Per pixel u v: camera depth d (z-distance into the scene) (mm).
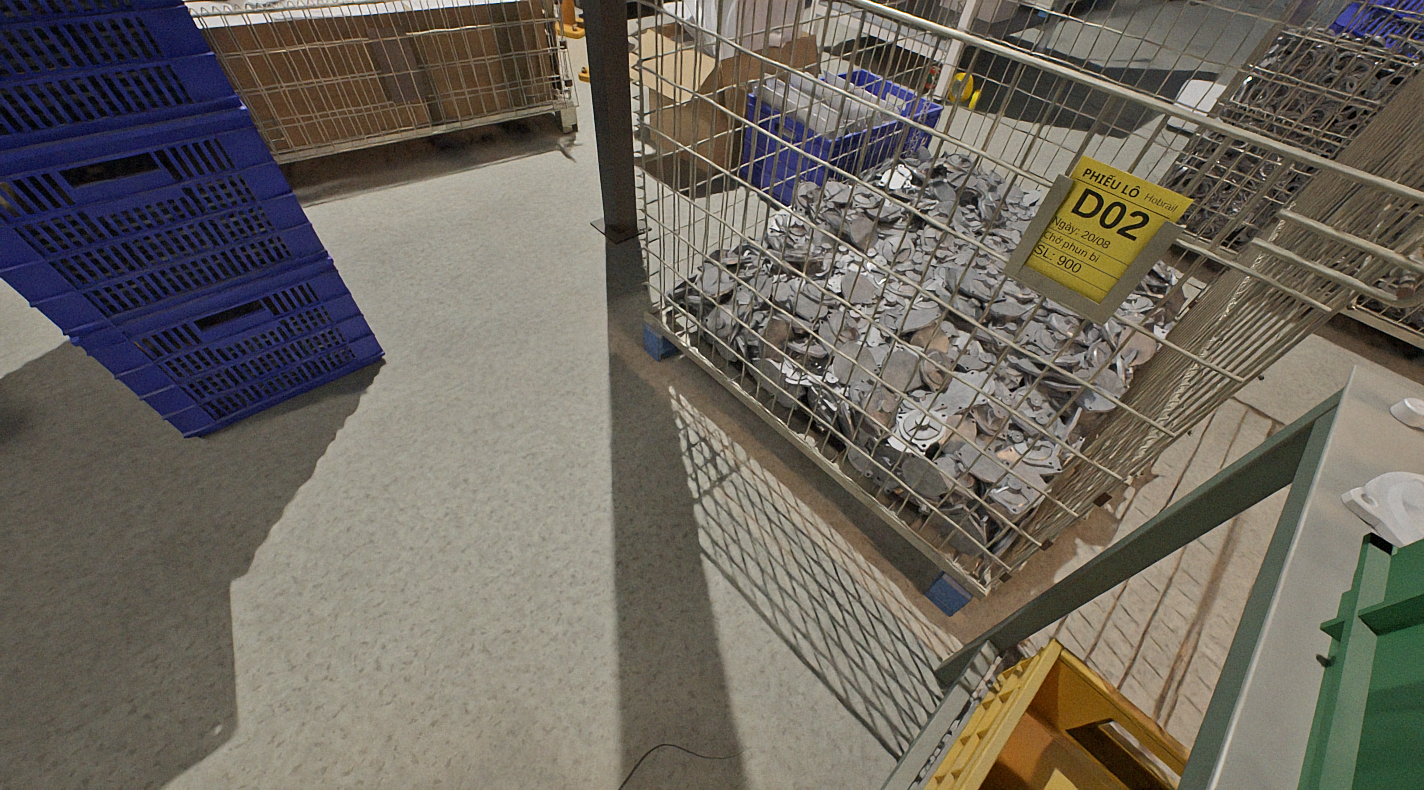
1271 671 249
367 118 1806
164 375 1051
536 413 1298
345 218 1732
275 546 1039
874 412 1015
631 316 1550
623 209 1744
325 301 1176
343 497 1116
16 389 1215
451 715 887
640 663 962
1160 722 974
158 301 980
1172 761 614
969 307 1206
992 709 689
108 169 925
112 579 975
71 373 1256
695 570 1081
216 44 1461
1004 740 595
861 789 870
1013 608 1088
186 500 1083
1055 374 1116
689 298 1274
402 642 950
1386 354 1748
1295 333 488
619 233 1794
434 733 869
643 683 942
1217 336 900
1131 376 1163
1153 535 549
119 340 977
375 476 1153
